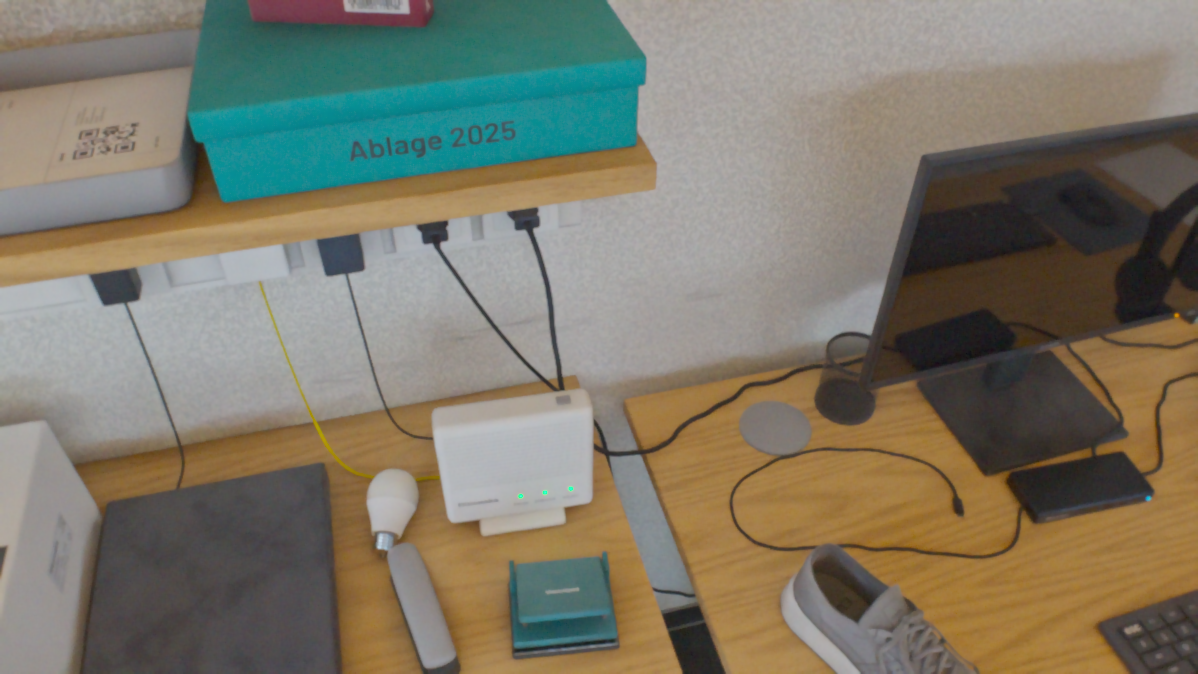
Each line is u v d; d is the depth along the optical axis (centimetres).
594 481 110.2
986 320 106.4
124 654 88.1
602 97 66.9
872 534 107.6
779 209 114.1
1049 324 110.9
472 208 67.3
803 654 96.1
